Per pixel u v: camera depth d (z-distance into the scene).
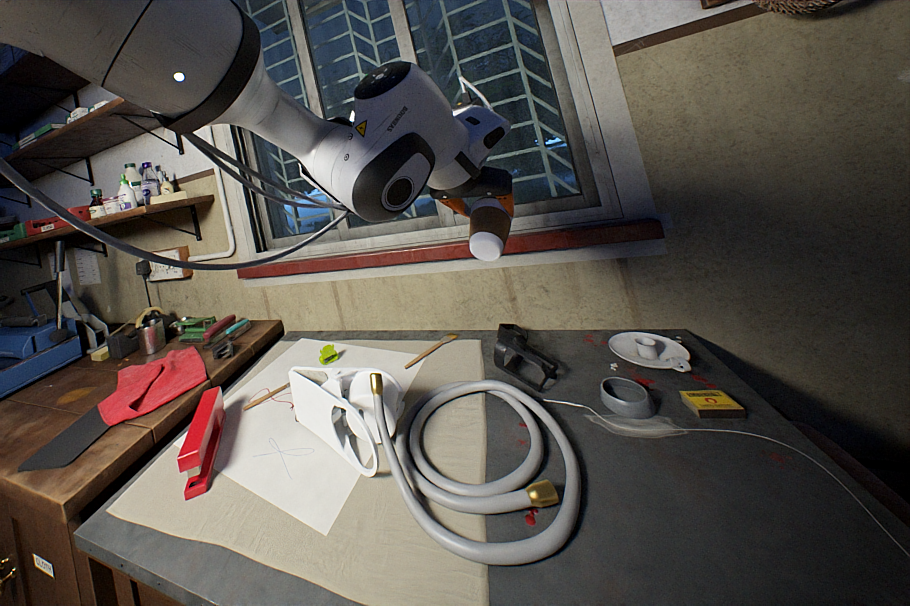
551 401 0.529
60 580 0.585
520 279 0.749
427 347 0.765
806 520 0.320
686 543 0.323
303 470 0.506
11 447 0.677
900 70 0.507
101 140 1.247
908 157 0.509
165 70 0.197
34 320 1.052
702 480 0.373
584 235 0.666
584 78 0.675
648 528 0.341
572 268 0.705
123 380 0.834
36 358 0.982
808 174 0.554
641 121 0.643
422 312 0.850
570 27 0.680
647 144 0.641
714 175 0.603
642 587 0.300
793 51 0.553
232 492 0.496
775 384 0.584
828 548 0.298
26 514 0.612
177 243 1.239
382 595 0.335
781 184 0.567
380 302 0.899
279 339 1.056
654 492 0.372
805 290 0.562
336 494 0.455
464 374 0.642
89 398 0.810
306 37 0.999
